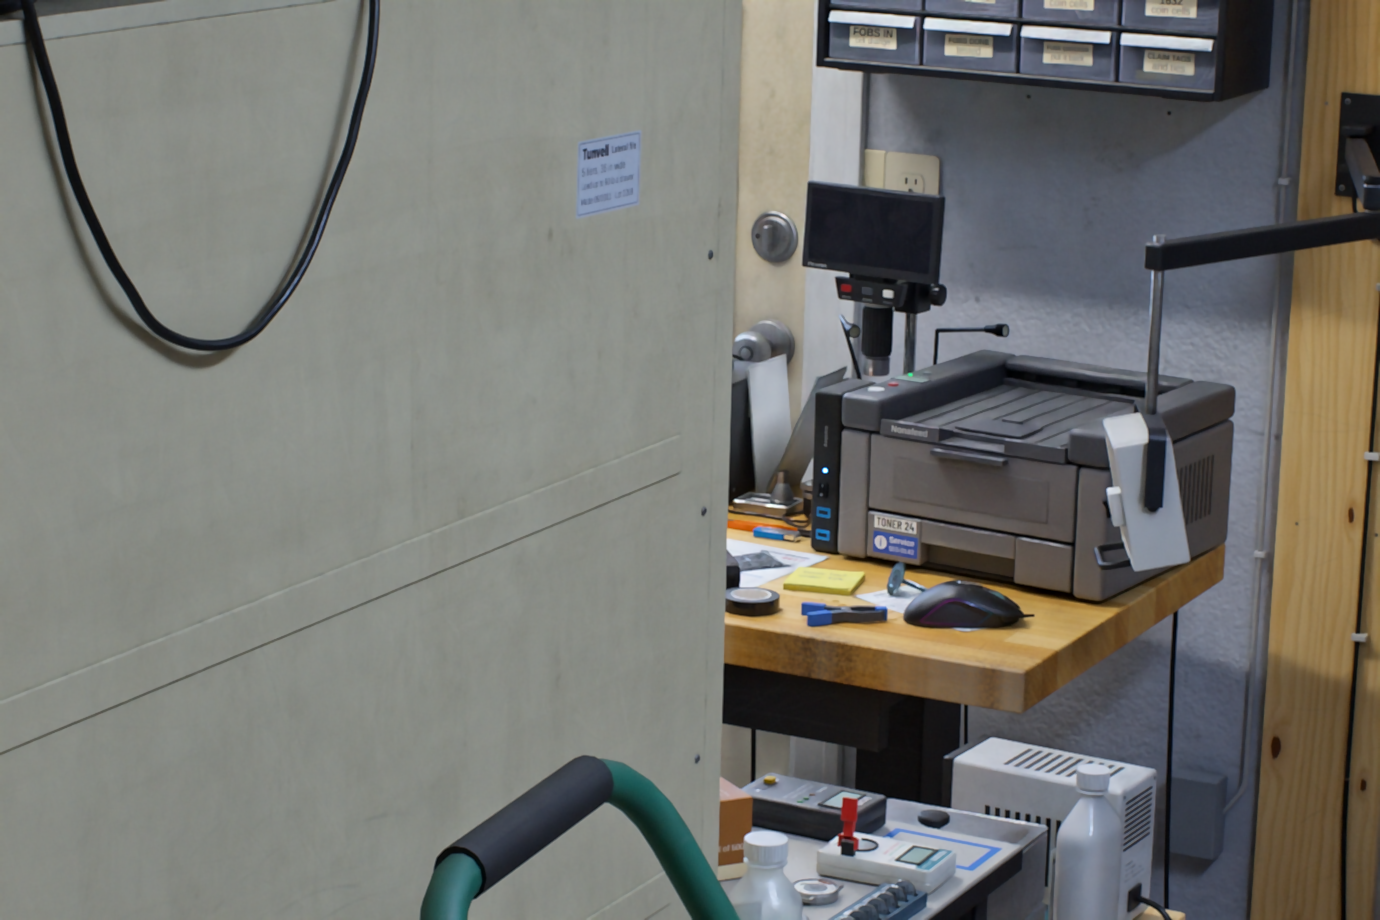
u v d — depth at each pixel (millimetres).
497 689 2217
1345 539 4041
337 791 2060
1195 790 4170
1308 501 4054
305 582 1996
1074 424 3801
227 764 1951
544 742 2282
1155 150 4080
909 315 4045
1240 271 4059
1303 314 4013
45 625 1784
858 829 2925
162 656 1877
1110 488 3364
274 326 1937
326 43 1946
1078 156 4127
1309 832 4133
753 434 4082
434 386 2099
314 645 2016
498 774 2232
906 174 4231
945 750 3841
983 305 4223
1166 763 4225
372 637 2073
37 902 1808
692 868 2003
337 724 2050
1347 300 3984
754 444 4084
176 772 1907
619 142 2267
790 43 4311
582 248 2242
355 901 2094
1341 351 4000
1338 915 4136
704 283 2404
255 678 1965
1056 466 3661
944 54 4083
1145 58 3896
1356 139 3887
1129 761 4248
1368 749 4078
